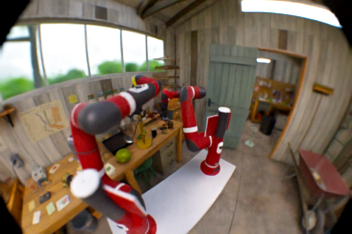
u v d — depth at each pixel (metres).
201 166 0.925
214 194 0.664
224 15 1.120
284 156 1.385
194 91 0.717
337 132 0.571
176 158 1.828
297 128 1.127
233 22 1.111
